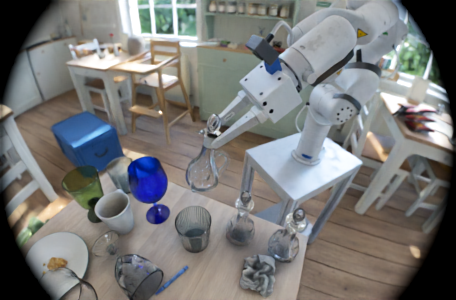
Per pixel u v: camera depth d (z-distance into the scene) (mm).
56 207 888
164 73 2609
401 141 1074
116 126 2325
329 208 1028
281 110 340
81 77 2184
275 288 429
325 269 1143
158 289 417
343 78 606
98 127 1716
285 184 721
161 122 2431
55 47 2761
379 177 1244
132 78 1910
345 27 299
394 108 1282
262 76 354
